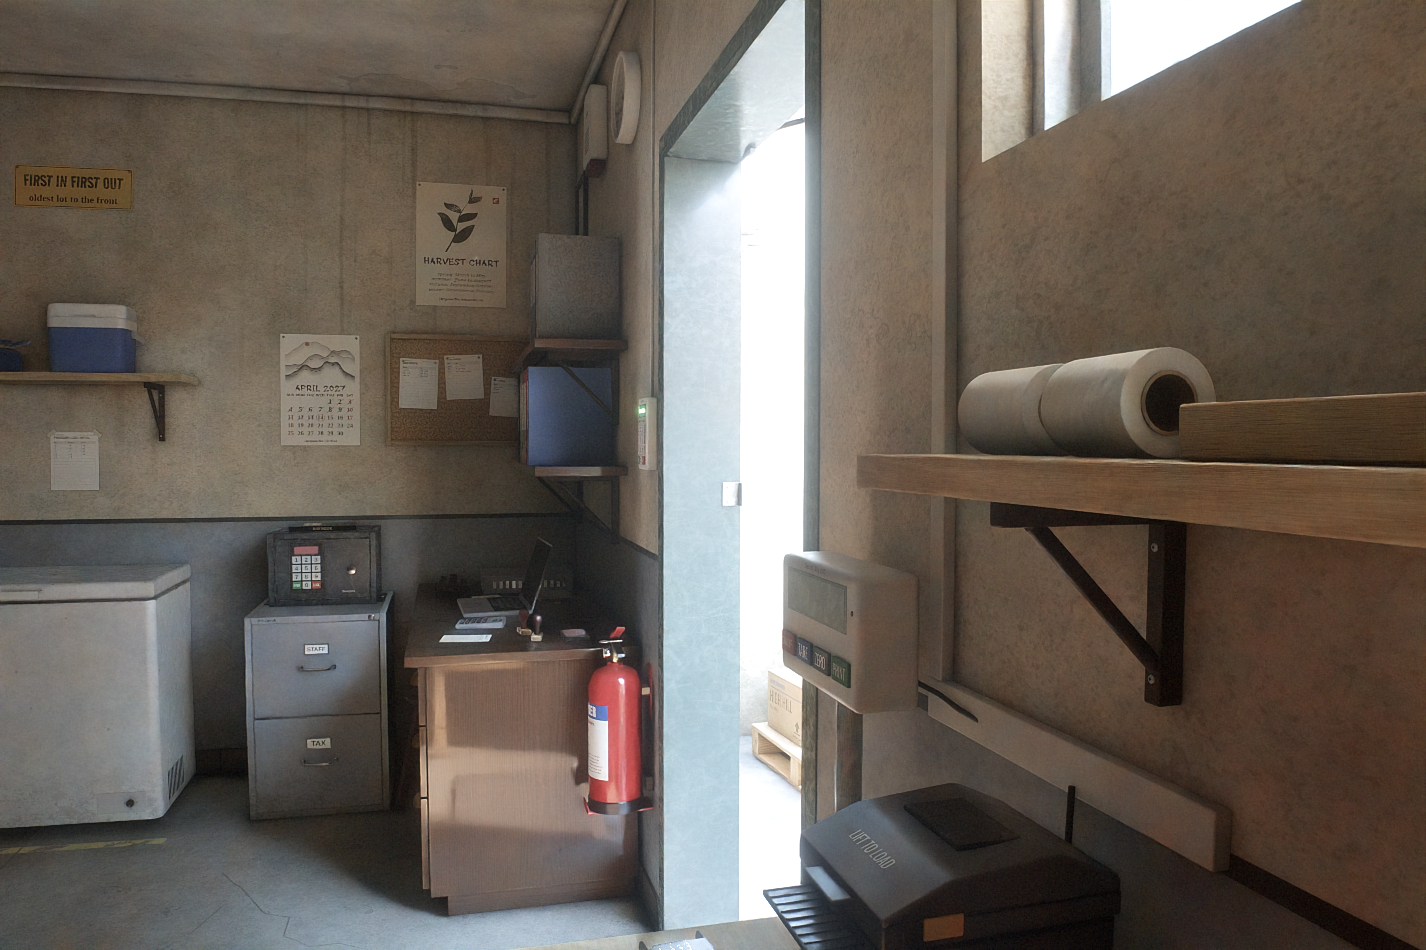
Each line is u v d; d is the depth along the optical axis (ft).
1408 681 1.828
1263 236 2.166
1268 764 2.160
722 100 6.766
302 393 12.757
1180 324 2.428
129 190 12.095
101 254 12.041
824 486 4.762
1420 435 1.245
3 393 11.788
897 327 3.979
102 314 11.347
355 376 12.931
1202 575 2.362
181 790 11.519
